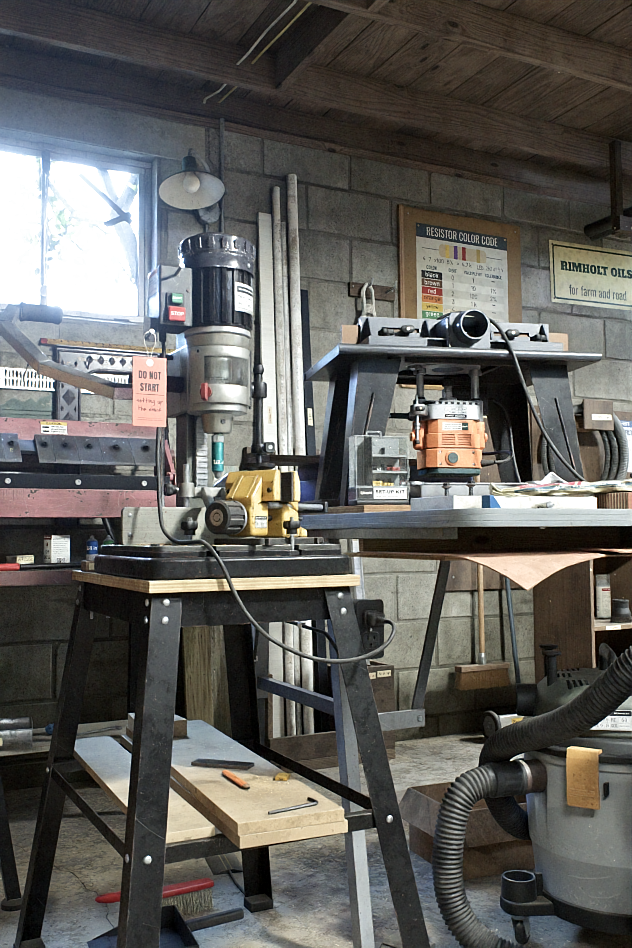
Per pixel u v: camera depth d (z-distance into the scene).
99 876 2.403
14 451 2.900
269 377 3.679
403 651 3.967
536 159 4.503
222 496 1.782
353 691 1.628
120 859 2.527
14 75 3.434
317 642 3.586
